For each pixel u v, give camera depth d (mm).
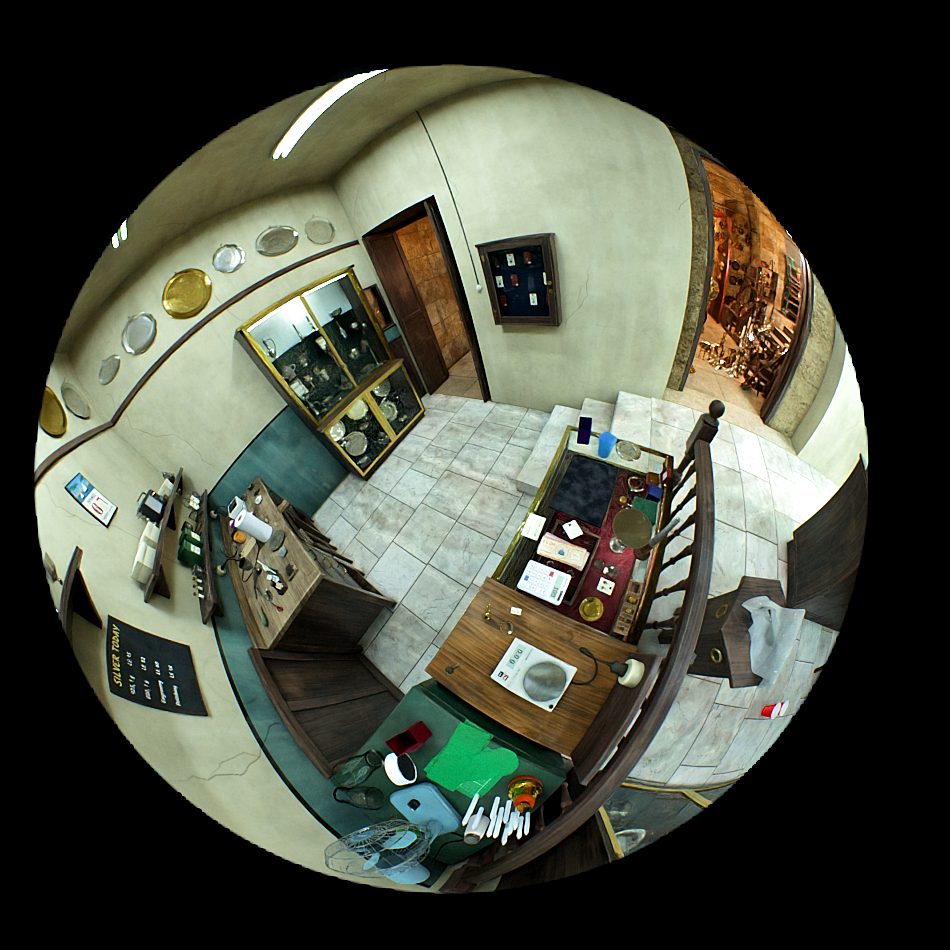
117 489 462
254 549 1220
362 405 2524
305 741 416
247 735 289
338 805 215
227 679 440
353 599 1237
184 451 1183
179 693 211
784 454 701
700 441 547
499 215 1017
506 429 2401
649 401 1468
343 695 839
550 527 934
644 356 1302
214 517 1421
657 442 1245
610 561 766
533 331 1741
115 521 371
